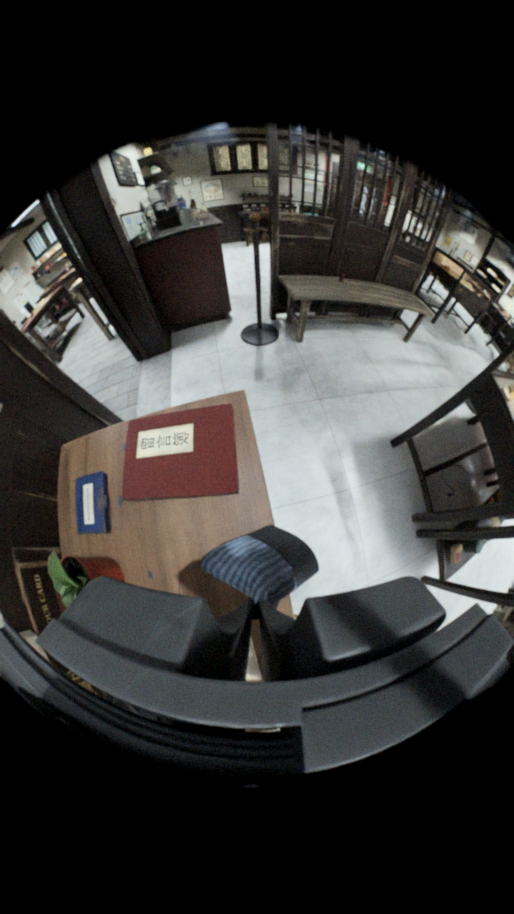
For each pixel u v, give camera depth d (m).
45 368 0.284
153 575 0.271
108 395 1.339
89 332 1.756
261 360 1.325
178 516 0.301
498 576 0.602
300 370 1.283
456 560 0.601
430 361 1.314
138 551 0.284
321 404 1.196
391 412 1.159
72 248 0.337
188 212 0.673
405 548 0.893
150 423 0.332
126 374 1.390
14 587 0.114
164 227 0.793
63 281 1.540
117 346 1.540
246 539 0.156
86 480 0.309
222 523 0.295
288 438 1.138
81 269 0.493
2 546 0.127
